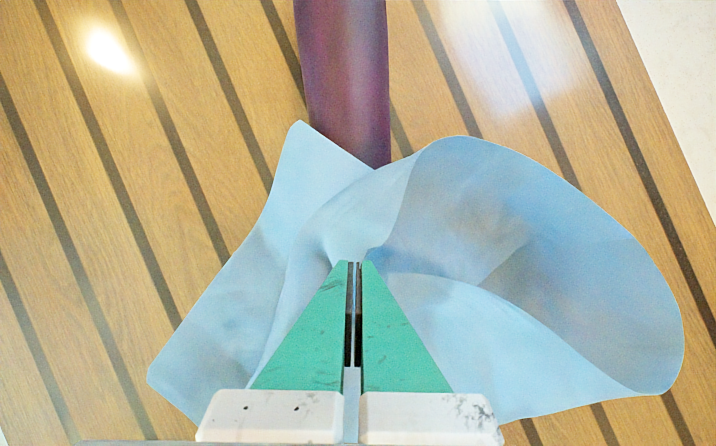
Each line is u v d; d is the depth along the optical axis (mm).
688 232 222
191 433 222
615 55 223
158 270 223
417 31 224
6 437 222
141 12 224
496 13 224
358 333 111
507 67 223
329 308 108
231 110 224
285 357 89
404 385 81
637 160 223
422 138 223
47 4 224
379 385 81
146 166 223
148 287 223
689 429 222
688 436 222
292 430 66
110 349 223
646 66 224
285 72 224
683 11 224
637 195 223
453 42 224
